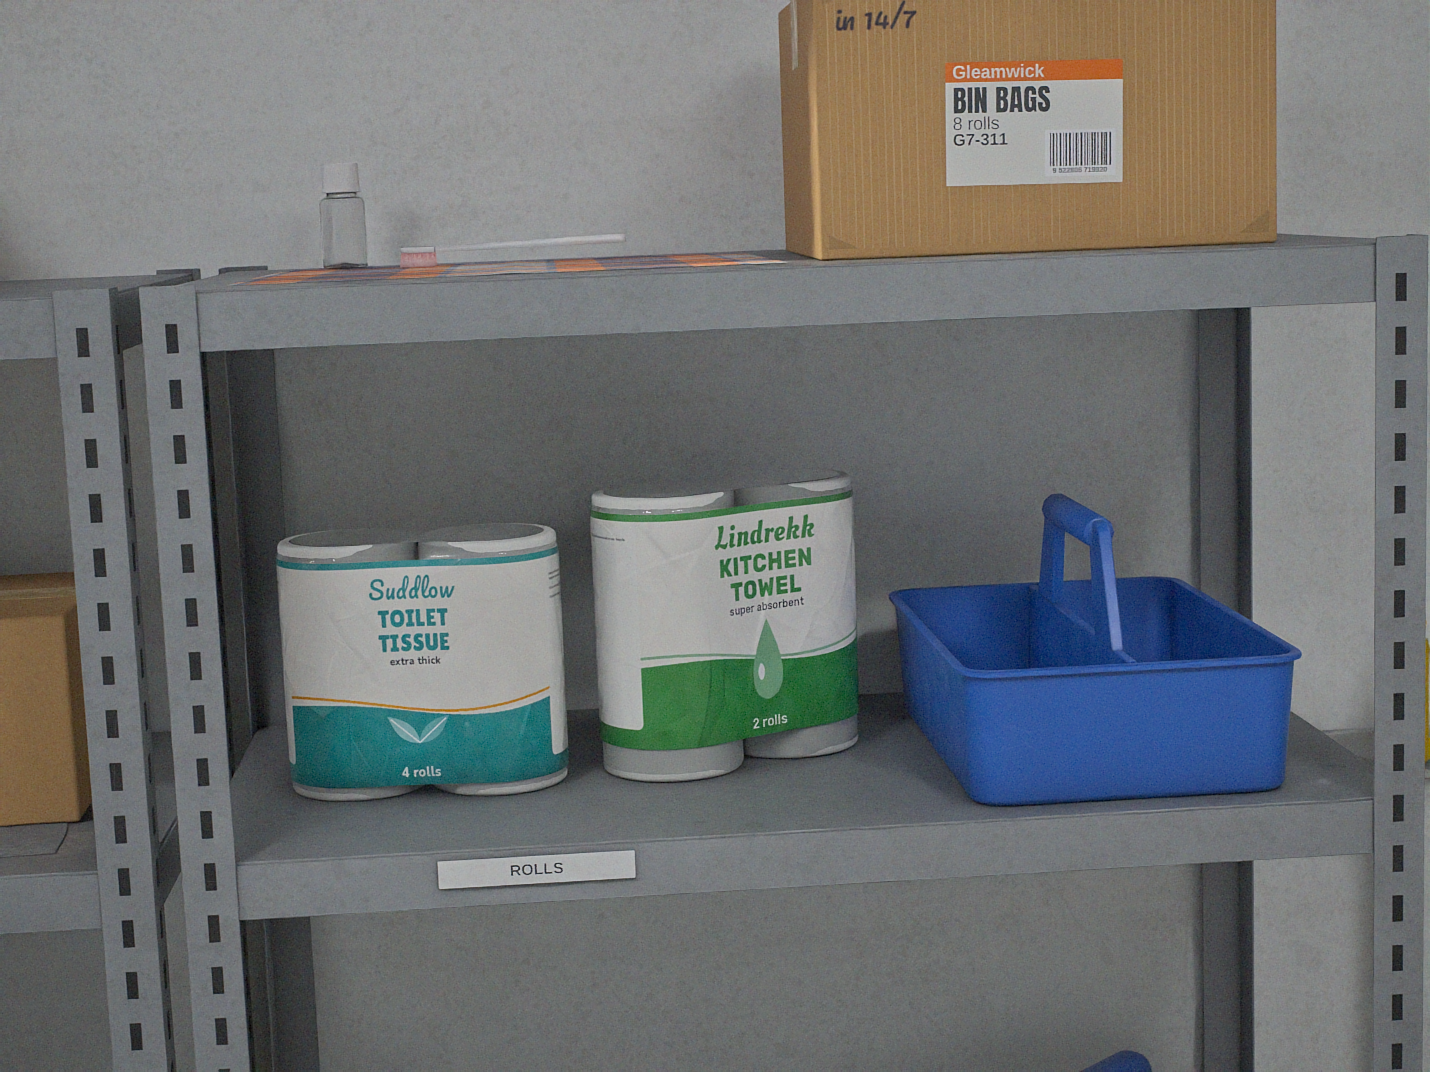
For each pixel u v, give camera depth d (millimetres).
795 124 1852
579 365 2091
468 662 1796
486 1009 2170
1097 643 1808
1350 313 2137
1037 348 2120
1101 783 1726
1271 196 1726
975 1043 2210
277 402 2075
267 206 2050
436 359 2080
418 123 2050
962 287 1638
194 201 2045
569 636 2125
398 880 1669
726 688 1840
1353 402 2149
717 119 2069
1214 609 1930
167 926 2136
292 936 2125
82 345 1596
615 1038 2183
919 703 1952
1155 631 2072
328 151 2047
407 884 1670
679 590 1810
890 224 1713
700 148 2071
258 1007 2153
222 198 2046
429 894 1672
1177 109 1713
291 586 1802
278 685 2091
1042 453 2134
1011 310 1643
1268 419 2145
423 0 2035
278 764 1947
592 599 2122
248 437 2058
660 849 1680
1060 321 2118
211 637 1631
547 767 1827
